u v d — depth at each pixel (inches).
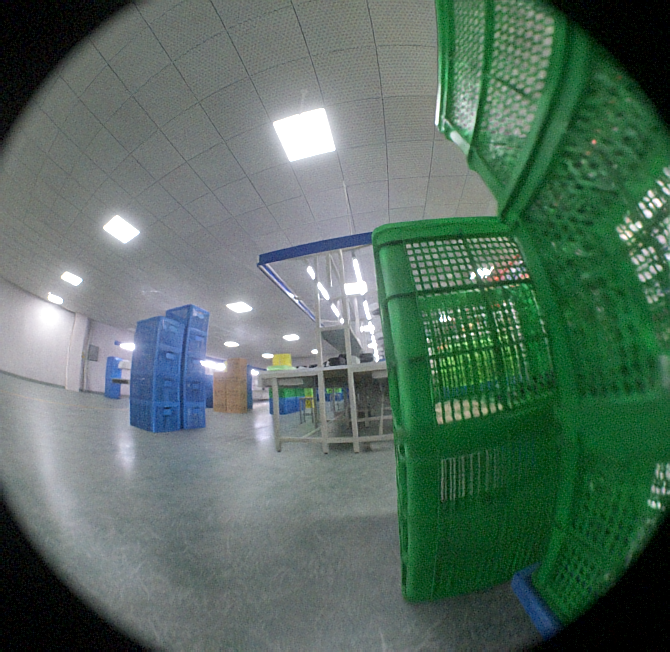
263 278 196.30
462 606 5.72
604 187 3.21
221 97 50.57
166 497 24.74
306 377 81.95
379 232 18.58
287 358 309.64
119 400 192.65
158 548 11.28
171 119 51.20
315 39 34.48
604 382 4.66
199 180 87.92
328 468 50.84
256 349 497.51
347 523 24.51
